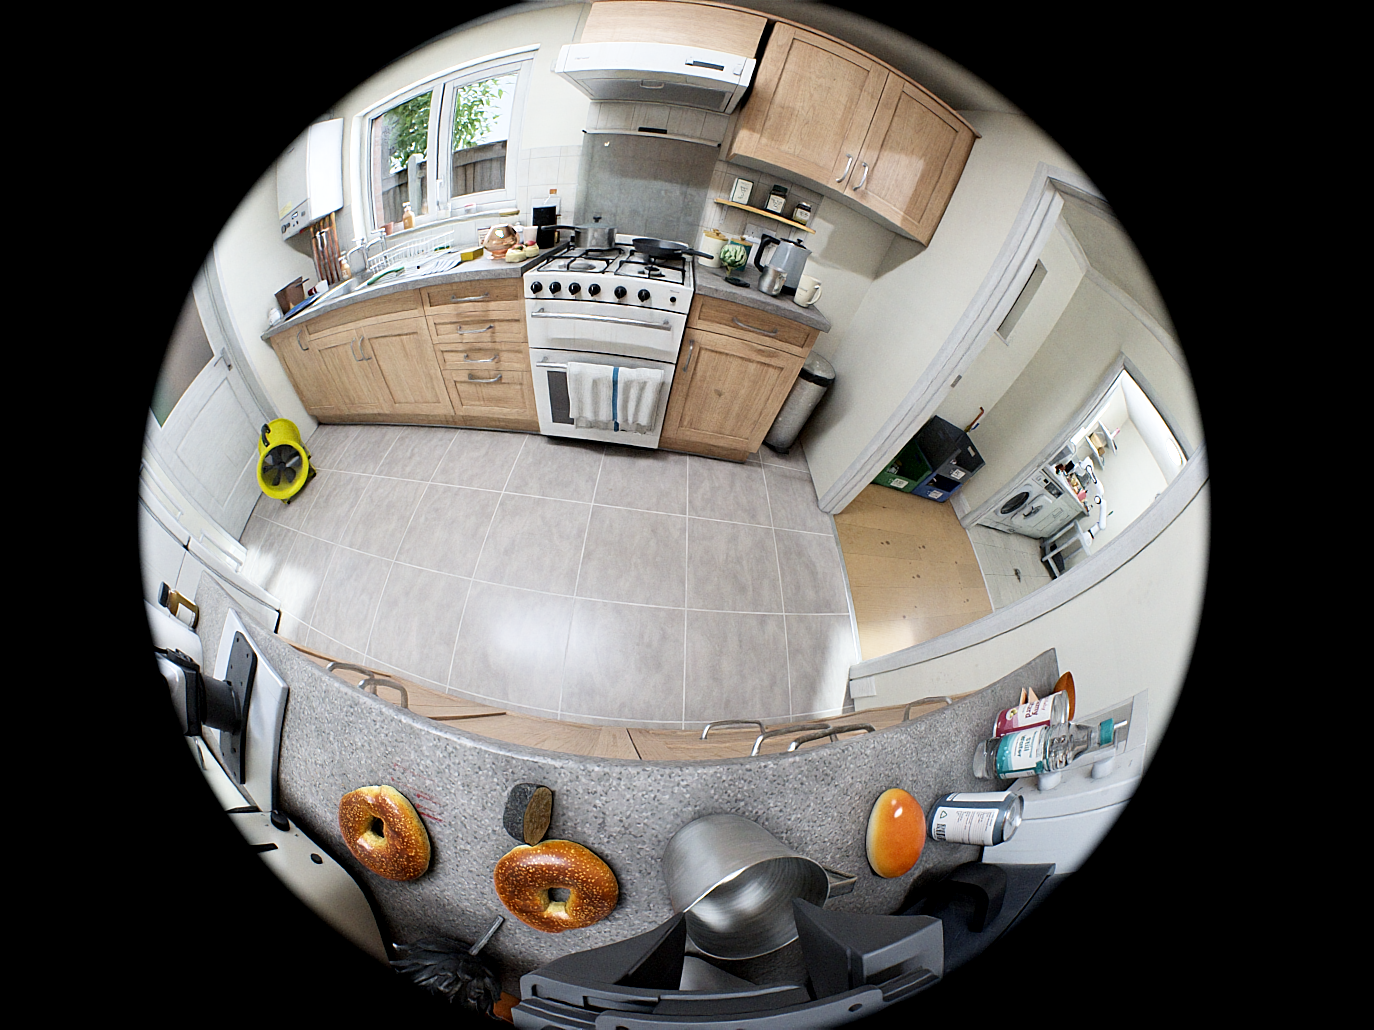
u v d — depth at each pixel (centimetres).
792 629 123.5
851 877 9.3
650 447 150.2
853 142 43.5
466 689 86.0
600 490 143.1
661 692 101.4
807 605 131.0
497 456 142.3
